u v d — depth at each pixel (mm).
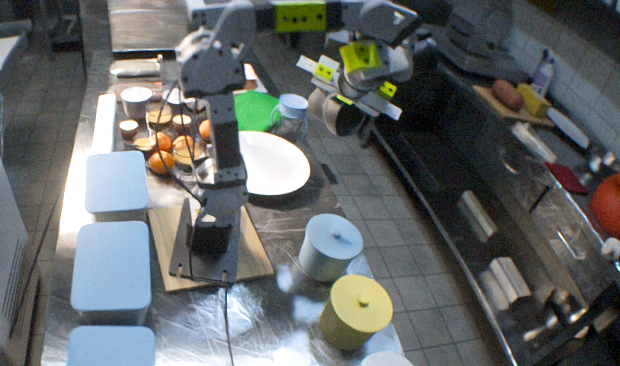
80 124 1102
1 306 1206
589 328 1232
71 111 2759
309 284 730
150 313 696
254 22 425
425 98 2226
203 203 665
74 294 625
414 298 1672
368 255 1851
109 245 691
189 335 666
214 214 685
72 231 827
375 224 1992
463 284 1710
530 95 1236
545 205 1052
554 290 1301
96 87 1254
